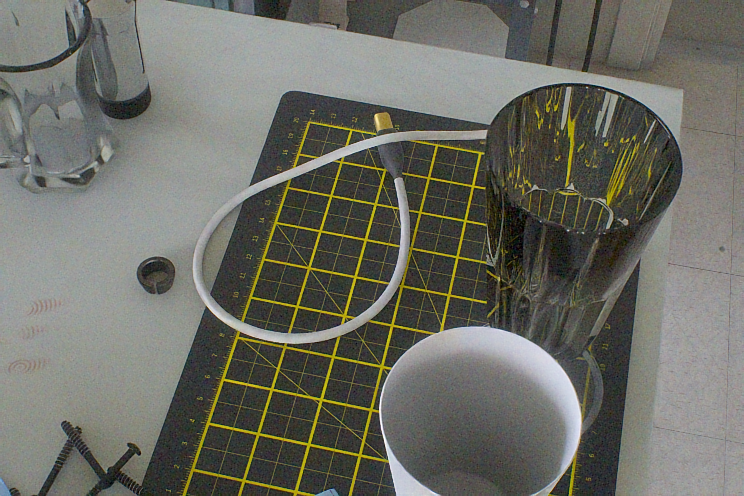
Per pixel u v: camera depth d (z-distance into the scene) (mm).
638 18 2137
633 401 612
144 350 624
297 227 670
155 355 622
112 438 594
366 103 725
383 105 728
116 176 692
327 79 740
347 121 716
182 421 598
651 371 623
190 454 587
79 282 648
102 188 686
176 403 603
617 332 634
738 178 2093
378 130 701
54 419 600
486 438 558
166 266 646
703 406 1828
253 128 715
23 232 667
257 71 743
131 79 693
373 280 650
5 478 581
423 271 654
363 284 648
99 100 711
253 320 633
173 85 734
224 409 602
